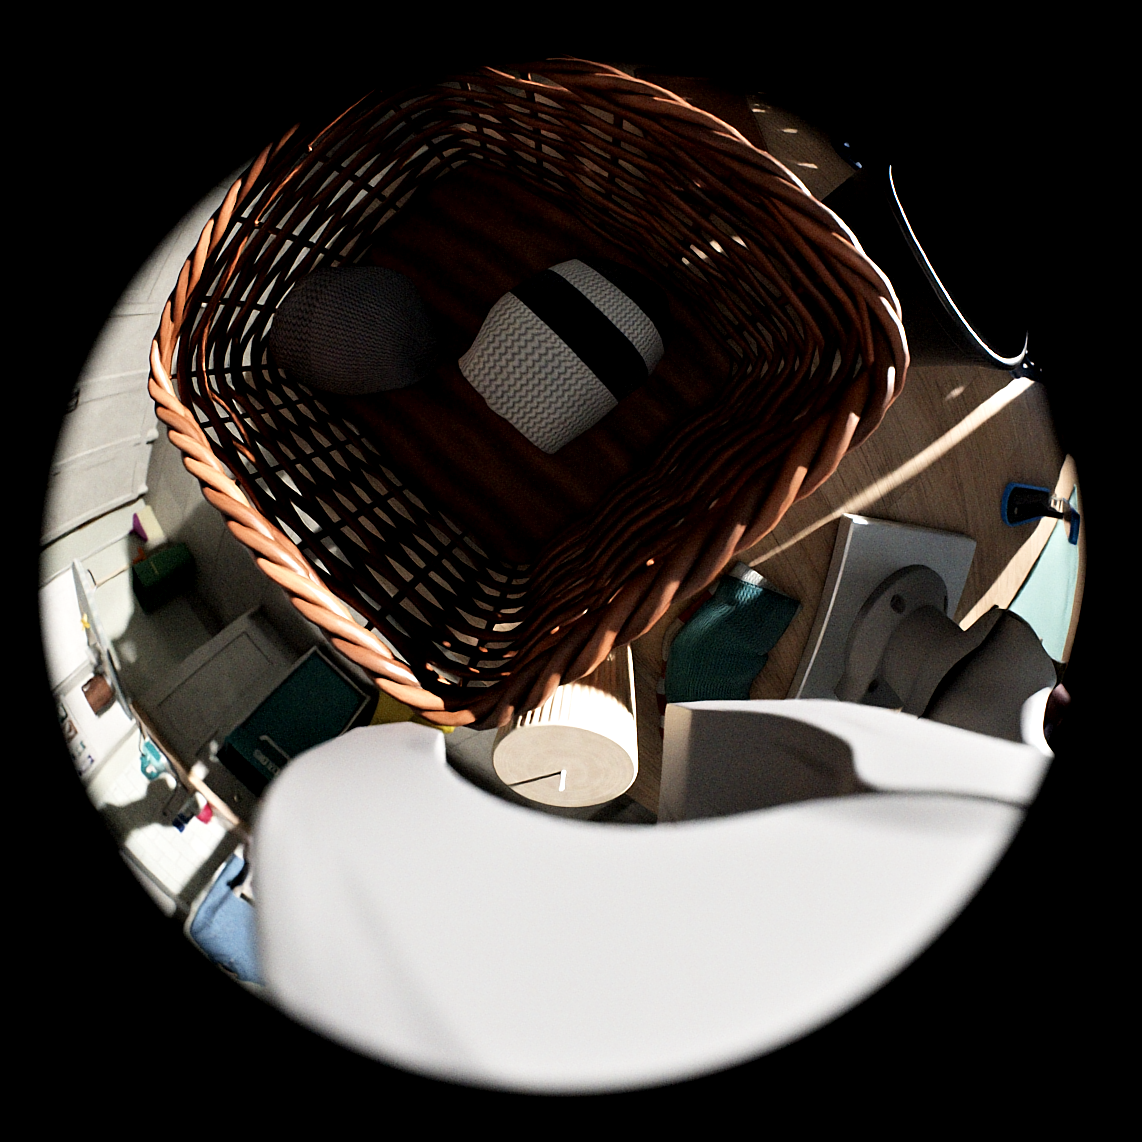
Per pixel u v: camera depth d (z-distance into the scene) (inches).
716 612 7.96
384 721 51.58
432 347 5.79
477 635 6.47
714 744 2.76
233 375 5.05
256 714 39.12
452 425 7.40
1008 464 5.35
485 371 4.82
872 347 2.45
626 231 4.74
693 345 6.16
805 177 3.69
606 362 4.61
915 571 6.65
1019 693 2.74
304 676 50.18
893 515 7.10
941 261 2.32
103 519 38.79
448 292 6.16
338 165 2.80
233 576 56.13
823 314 3.31
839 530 7.40
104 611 34.48
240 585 56.72
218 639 45.45
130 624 40.61
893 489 6.84
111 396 23.89
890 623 6.90
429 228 5.40
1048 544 5.45
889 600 6.93
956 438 5.76
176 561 51.23
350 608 54.44
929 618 6.02
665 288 5.73
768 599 7.80
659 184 3.08
